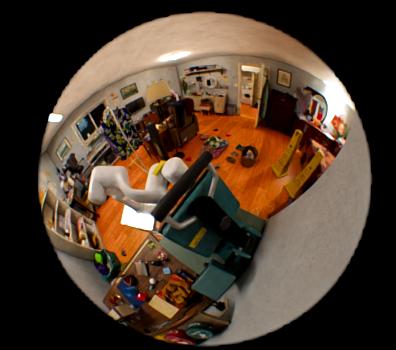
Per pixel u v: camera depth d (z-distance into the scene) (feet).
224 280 0.742
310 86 2.816
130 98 6.925
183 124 6.489
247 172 5.744
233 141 7.611
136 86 6.471
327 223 0.310
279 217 1.326
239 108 10.193
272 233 1.264
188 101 5.590
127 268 1.351
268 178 5.342
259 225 1.740
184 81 9.974
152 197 0.867
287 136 7.924
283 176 5.285
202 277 0.789
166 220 0.561
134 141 4.107
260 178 5.407
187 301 0.903
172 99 10.205
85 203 4.557
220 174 5.850
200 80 8.986
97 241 3.085
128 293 0.761
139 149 8.666
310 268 0.223
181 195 0.601
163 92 3.297
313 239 0.388
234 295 0.796
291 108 5.636
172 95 10.629
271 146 7.010
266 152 6.626
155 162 7.105
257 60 4.214
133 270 1.351
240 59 4.977
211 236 0.988
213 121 10.147
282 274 0.458
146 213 2.448
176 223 0.607
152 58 3.256
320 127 4.417
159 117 10.357
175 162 0.930
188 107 5.761
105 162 7.122
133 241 3.881
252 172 5.708
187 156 7.042
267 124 8.612
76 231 2.108
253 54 3.522
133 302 0.680
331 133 4.072
